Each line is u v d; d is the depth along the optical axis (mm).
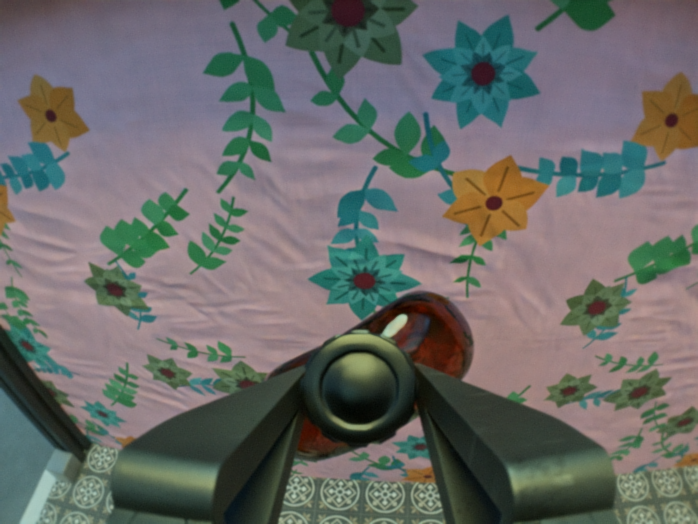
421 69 247
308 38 240
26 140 292
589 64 231
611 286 337
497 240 319
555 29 221
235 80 259
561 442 71
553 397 440
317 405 113
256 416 92
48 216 339
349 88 258
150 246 351
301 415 128
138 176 309
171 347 436
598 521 60
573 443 70
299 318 389
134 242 350
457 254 331
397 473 576
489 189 293
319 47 243
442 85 252
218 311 393
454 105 259
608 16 211
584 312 358
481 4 218
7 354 468
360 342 116
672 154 258
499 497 68
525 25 223
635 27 211
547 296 350
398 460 549
